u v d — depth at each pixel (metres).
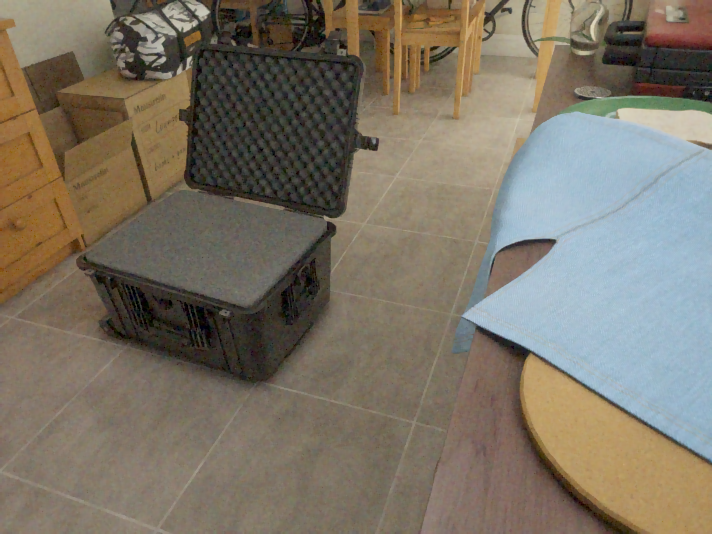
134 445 1.337
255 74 1.669
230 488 1.233
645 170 0.572
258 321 1.334
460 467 0.322
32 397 1.476
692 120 0.665
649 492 0.295
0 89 1.643
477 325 0.419
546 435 0.327
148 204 2.356
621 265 0.472
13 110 1.684
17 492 1.245
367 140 1.557
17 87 1.683
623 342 0.384
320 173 1.637
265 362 1.431
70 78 2.401
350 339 1.621
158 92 2.295
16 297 1.843
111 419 1.405
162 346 1.571
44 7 2.251
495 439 0.337
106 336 1.667
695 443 0.316
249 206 1.675
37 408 1.444
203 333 1.407
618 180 0.574
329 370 1.521
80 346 1.634
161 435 1.359
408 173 2.525
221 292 1.338
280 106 1.653
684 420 0.329
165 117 2.363
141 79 2.316
